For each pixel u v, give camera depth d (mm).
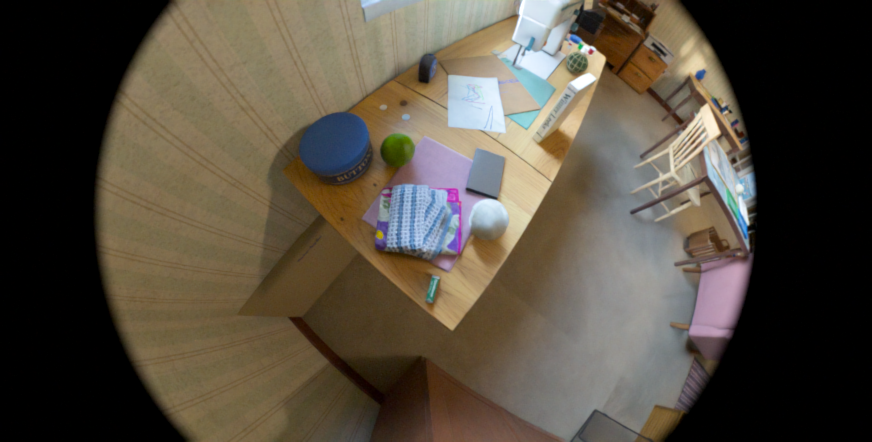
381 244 376
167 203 230
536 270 1122
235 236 434
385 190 419
